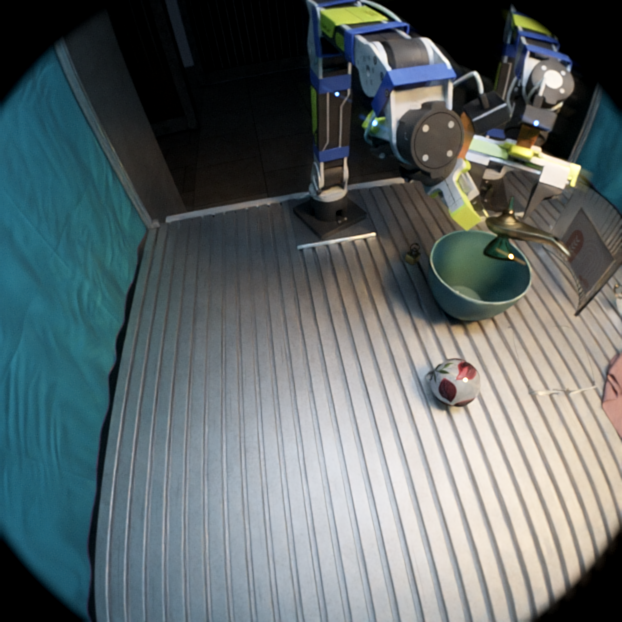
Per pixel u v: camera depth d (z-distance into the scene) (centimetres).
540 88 36.8
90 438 53.9
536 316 64.5
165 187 192.3
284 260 78.7
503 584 40.2
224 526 48.0
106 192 72.7
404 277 72.4
